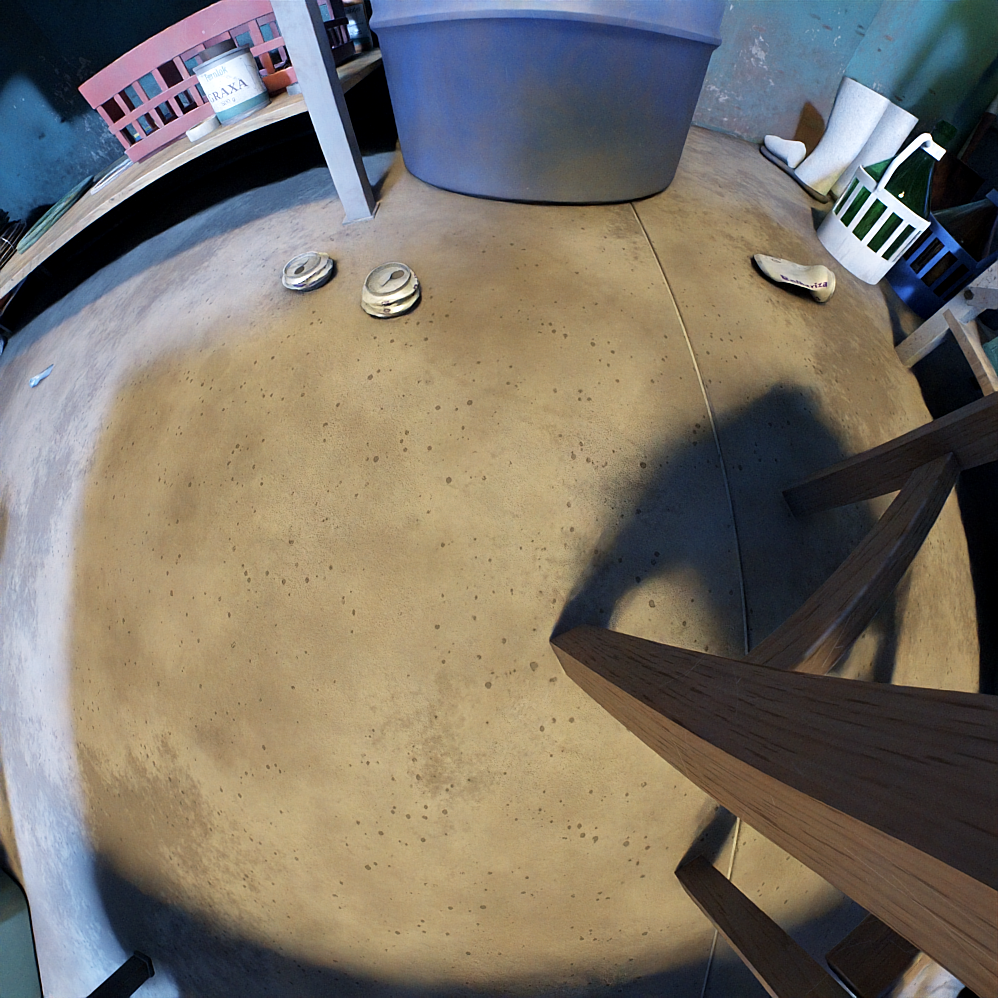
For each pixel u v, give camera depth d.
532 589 0.296
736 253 0.427
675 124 0.326
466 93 0.285
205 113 0.273
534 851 0.227
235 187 0.571
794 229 0.470
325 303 0.398
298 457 0.335
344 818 0.235
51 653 0.260
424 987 0.162
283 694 0.269
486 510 0.316
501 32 0.197
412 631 0.288
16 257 0.319
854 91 0.265
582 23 0.176
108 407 0.377
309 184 0.519
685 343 0.368
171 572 0.301
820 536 0.300
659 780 0.243
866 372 0.365
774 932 0.093
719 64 0.434
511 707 0.268
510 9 0.167
